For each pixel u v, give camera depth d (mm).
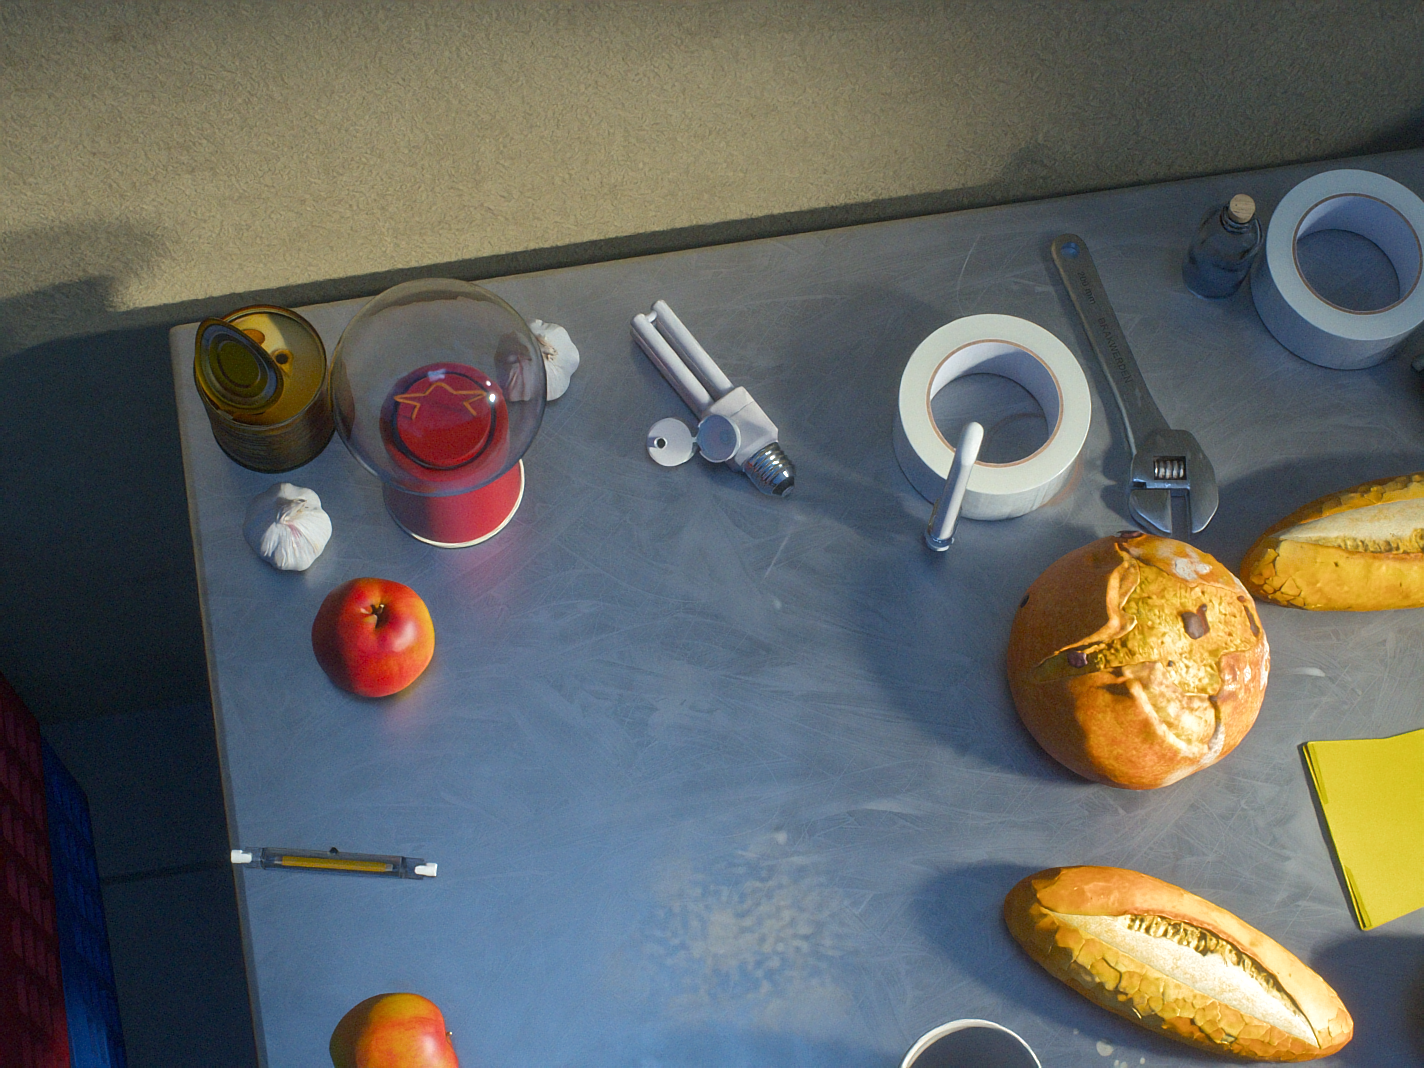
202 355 1652
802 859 1657
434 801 1661
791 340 1760
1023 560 1719
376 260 1781
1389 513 1669
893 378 1754
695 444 1718
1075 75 1703
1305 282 1730
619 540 1715
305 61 1528
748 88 1648
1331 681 1701
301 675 1683
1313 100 1790
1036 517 1728
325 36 1507
